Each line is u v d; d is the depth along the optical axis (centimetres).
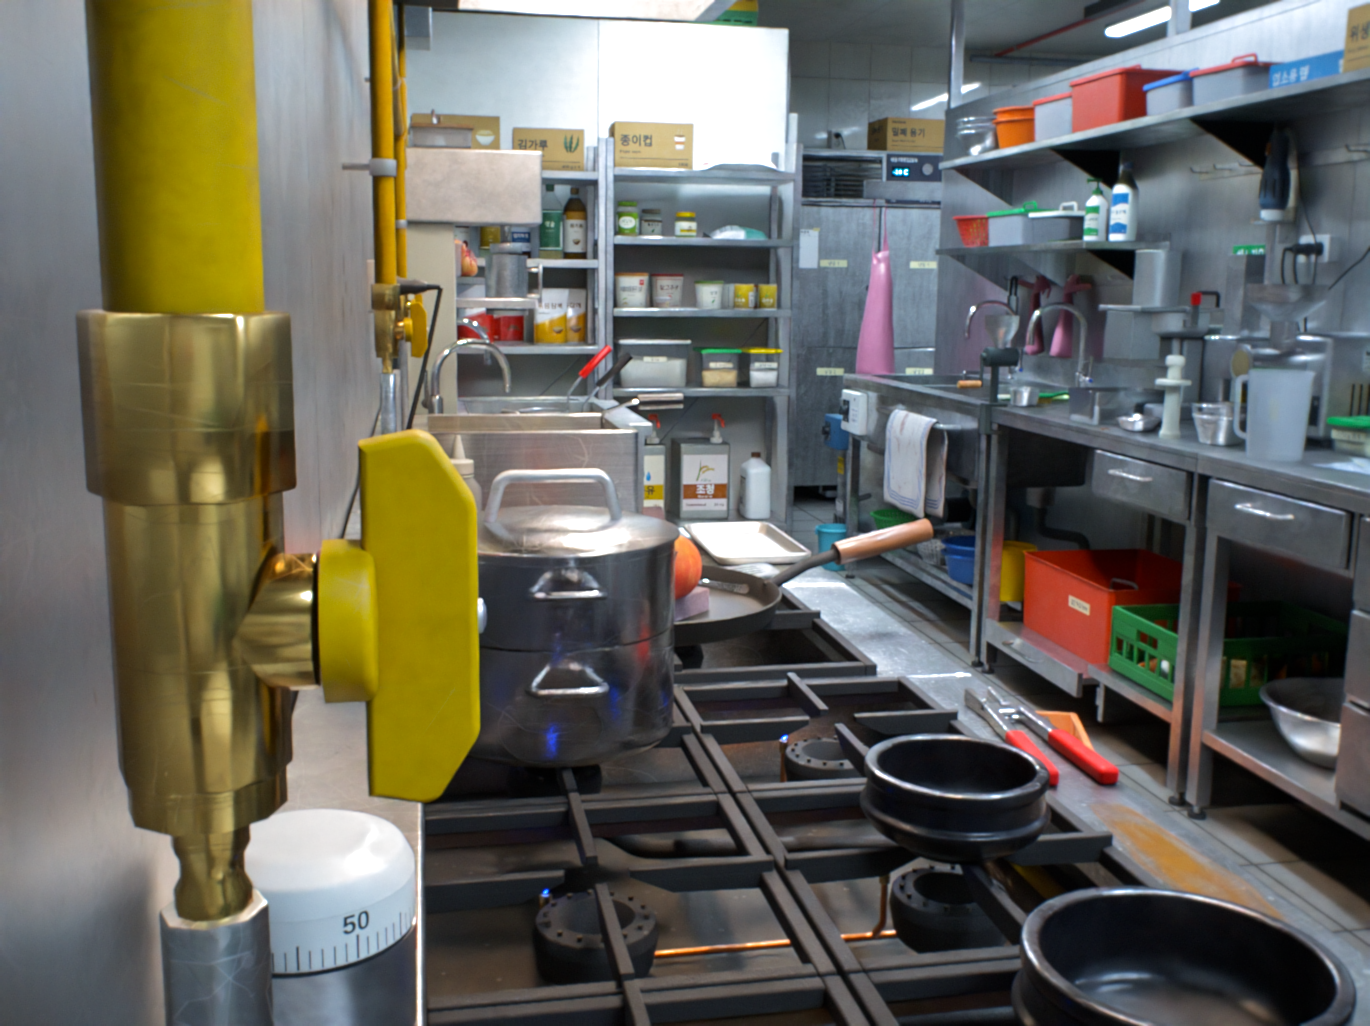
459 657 20.1
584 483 191.4
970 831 88.4
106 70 17.5
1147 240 439.3
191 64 17.6
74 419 28.5
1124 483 330.8
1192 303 349.5
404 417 274.0
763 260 618.5
